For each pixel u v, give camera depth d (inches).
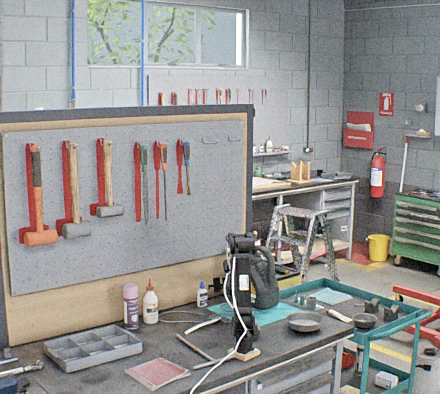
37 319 86.87
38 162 80.29
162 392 73.20
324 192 239.45
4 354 81.83
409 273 234.90
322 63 269.47
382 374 109.28
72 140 85.87
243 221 109.79
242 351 83.02
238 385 85.20
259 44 244.76
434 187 247.34
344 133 280.33
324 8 265.76
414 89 250.04
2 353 82.10
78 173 87.19
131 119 92.47
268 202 260.03
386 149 265.14
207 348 86.25
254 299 101.15
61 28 191.09
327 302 114.79
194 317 97.91
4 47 180.11
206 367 80.25
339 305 113.66
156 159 95.28
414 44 247.30
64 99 195.55
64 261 87.61
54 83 192.51
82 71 198.14
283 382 88.05
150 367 79.44
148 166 94.59
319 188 236.96
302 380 90.78
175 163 97.72
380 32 260.25
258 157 252.81
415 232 232.61
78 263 89.12
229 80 236.57
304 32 259.85
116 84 206.87
